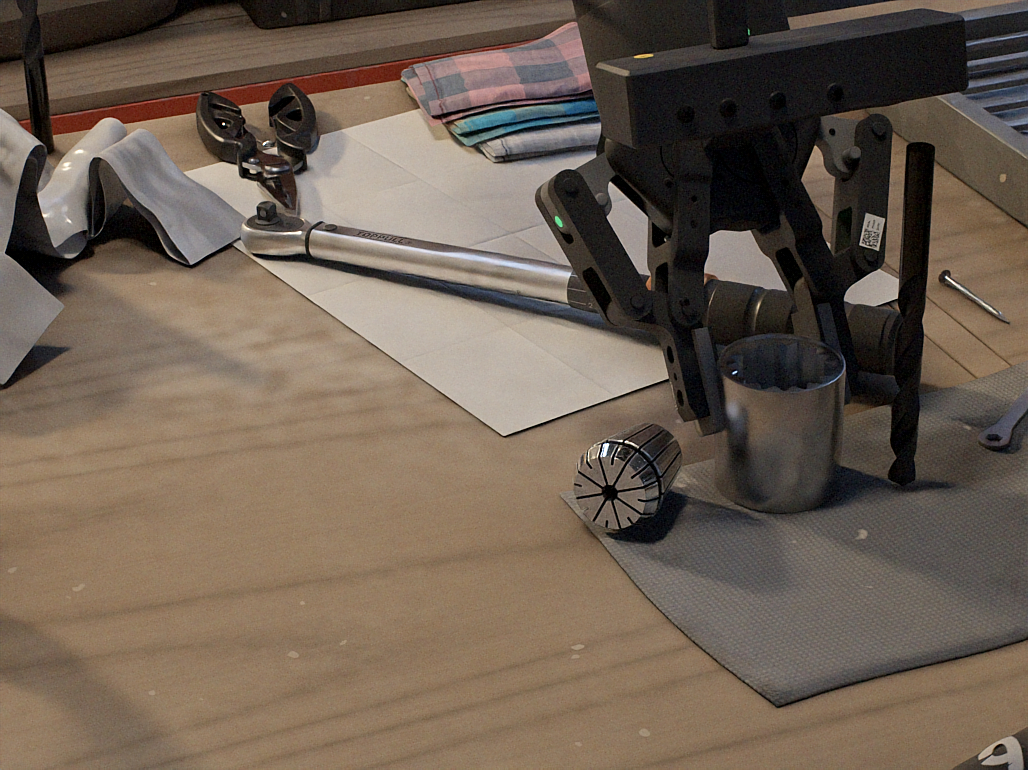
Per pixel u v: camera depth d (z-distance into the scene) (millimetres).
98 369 1031
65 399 1009
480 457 962
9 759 801
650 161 921
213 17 2670
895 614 861
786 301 1004
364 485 946
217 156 1221
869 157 944
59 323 1068
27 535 919
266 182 1178
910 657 838
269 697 828
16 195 1057
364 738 807
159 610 874
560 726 811
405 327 1056
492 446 970
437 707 821
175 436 981
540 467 955
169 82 2516
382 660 845
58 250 1119
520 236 1132
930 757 793
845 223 959
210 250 1120
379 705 823
